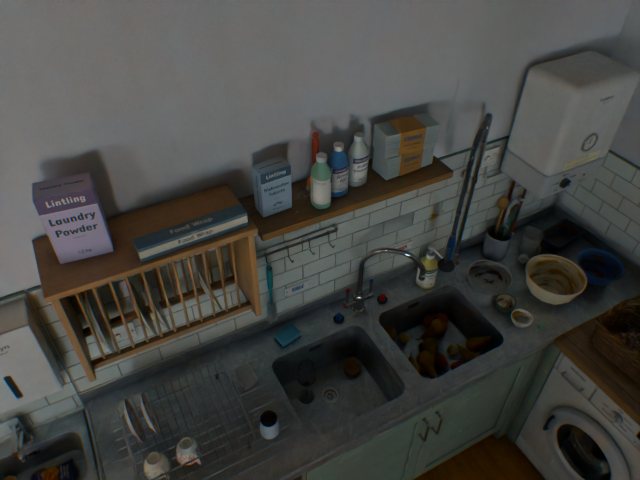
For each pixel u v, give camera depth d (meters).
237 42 1.485
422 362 2.345
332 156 1.741
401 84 1.865
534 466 2.793
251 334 2.276
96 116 1.419
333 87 1.733
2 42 1.217
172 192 1.676
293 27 1.539
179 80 1.470
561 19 2.058
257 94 1.613
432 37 1.806
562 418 2.401
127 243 1.524
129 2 1.294
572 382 2.324
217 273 1.970
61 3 1.227
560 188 2.268
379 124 1.850
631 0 2.191
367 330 2.308
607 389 2.123
